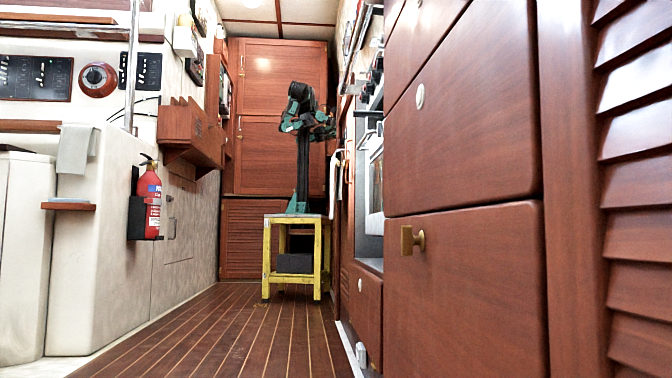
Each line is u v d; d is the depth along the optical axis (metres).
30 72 1.901
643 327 0.203
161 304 1.999
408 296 0.620
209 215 2.993
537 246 0.285
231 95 3.297
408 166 0.635
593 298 0.228
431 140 0.523
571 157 0.249
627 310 0.208
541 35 0.283
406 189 0.644
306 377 1.161
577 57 0.245
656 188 0.194
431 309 0.509
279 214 2.397
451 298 0.443
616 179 0.221
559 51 0.263
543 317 0.280
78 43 1.940
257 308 2.175
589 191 0.233
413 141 0.608
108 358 1.312
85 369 1.207
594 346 0.226
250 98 3.405
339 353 1.392
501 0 0.342
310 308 2.191
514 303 0.312
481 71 0.378
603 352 0.222
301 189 2.551
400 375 0.659
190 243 2.498
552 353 0.264
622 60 0.219
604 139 0.230
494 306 0.344
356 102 1.480
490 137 0.357
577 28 0.246
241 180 3.335
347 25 2.843
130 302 1.635
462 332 0.411
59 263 1.342
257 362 1.288
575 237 0.244
